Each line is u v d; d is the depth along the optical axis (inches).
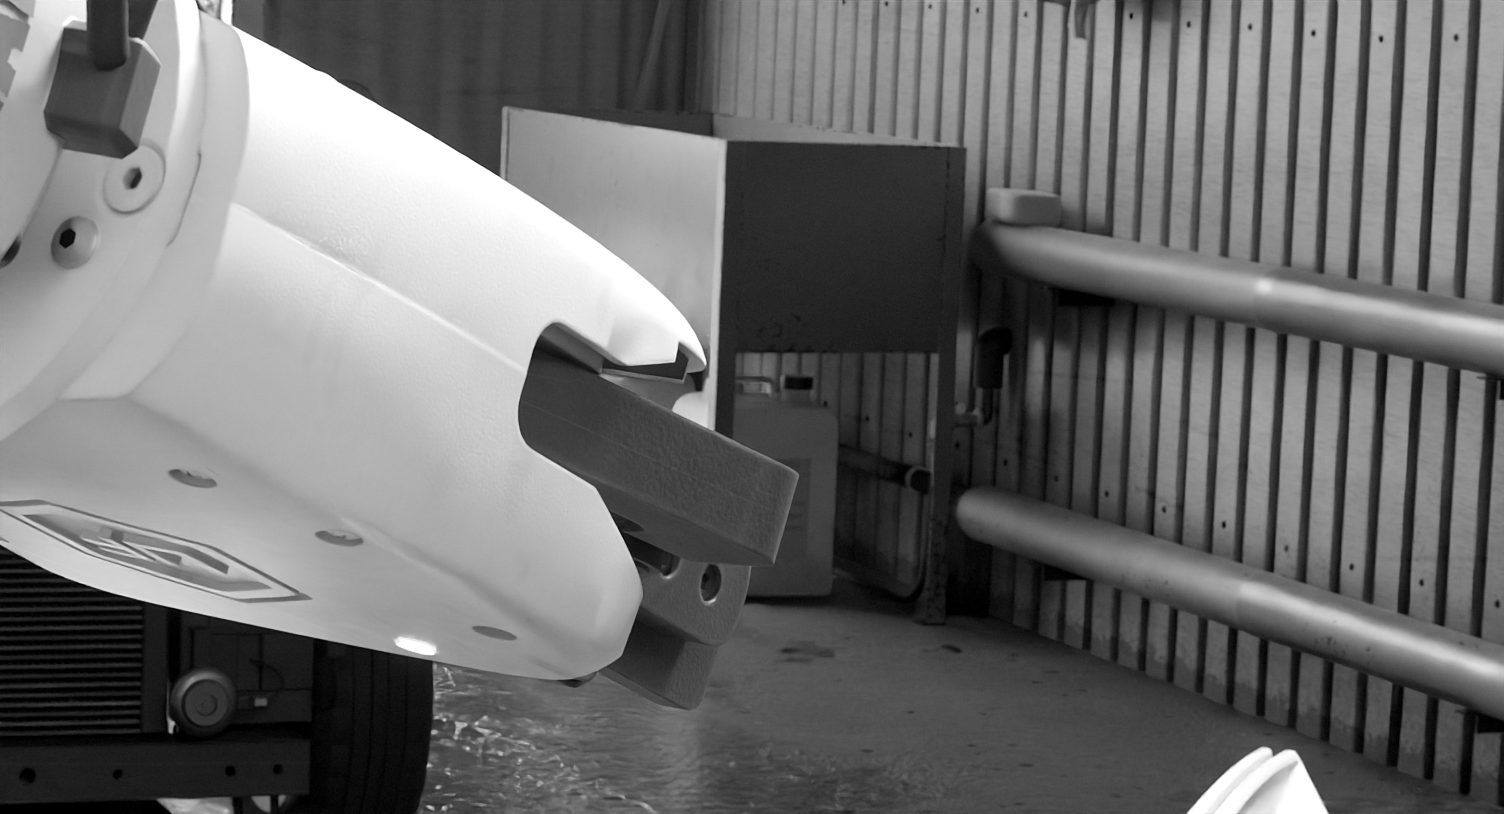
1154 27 295.63
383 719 208.54
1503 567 251.76
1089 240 293.44
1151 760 263.60
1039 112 314.47
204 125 16.99
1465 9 255.96
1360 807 250.71
